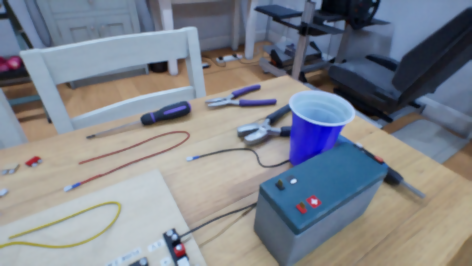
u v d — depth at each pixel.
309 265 0.299
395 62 1.849
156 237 0.306
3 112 0.518
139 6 2.303
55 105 0.557
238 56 2.728
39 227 0.307
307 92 0.409
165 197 0.354
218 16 2.773
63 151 0.436
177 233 0.301
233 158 0.440
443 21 1.695
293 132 0.392
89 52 0.572
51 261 0.279
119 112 0.667
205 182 0.394
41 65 0.517
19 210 0.341
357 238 0.329
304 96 0.408
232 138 0.484
